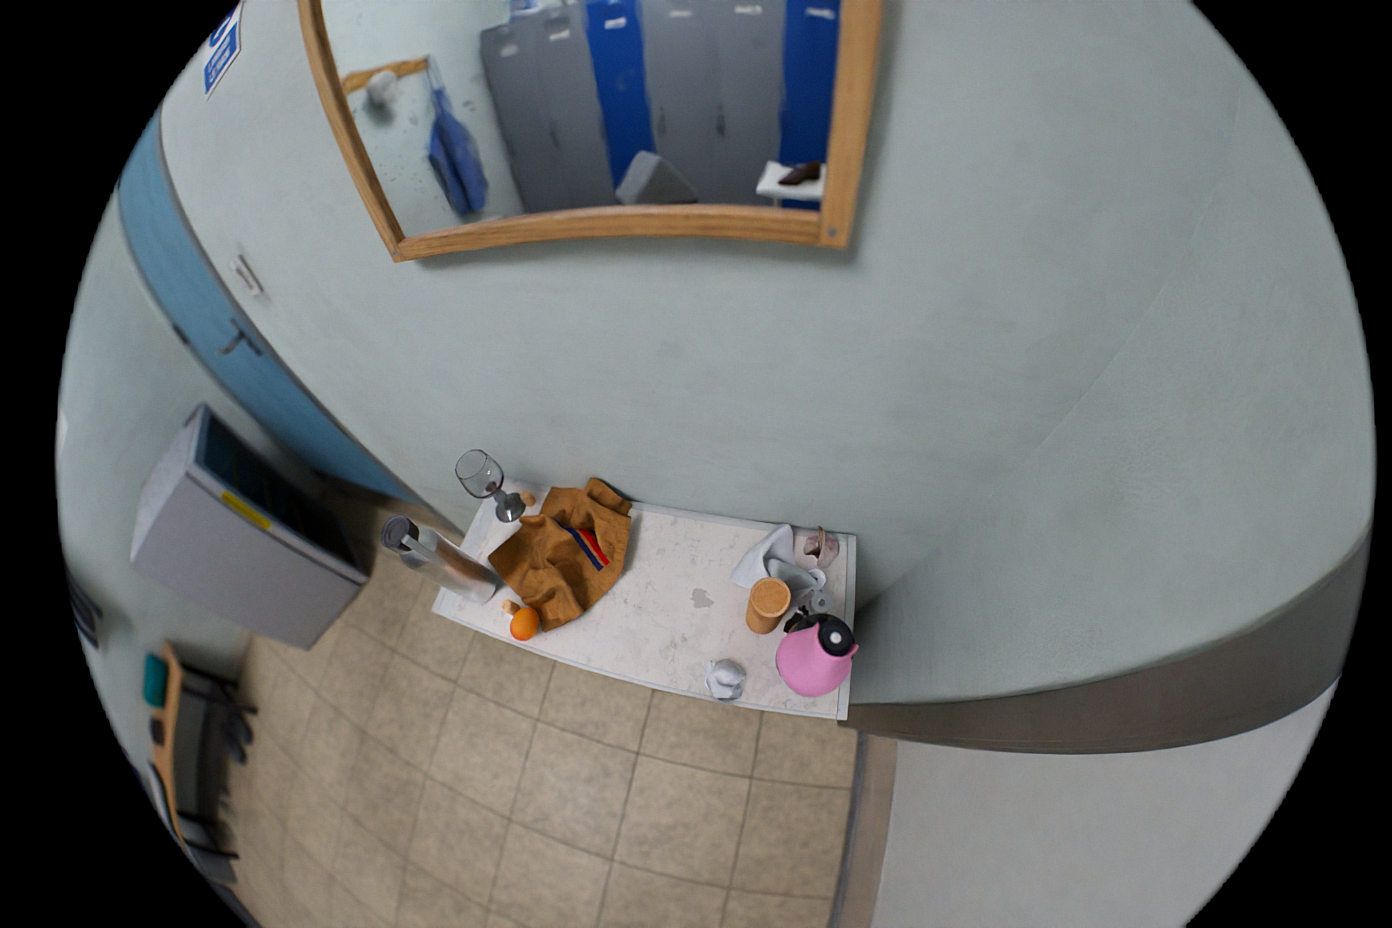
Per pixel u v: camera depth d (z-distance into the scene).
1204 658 0.115
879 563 0.714
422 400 0.552
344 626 1.064
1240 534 0.112
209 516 0.561
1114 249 0.183
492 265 0.321
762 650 0.519
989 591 0.427
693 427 0.477
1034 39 0.102
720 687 0.472
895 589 0.771
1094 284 0.211
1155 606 0.177
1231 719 0.074
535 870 0.673
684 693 0.488
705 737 0.925
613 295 0.335
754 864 0.708
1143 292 0.195
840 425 0.420
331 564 1.006
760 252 0.276
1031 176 0.172
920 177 0.201
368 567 1.218
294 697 0.860
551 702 0.977
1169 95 0.075
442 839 0.685
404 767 0.803
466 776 0.819
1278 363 0.080
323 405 0.661
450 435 0.633
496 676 1.014
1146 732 0.140
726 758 0.889
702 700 0.987
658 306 0.337
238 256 0.300
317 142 0.194
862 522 0.591
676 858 0.722
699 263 0.294
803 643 0.354
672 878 0.687
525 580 0.564
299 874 0.414
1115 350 0.245
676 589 0.579
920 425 0.392
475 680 1.001
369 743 0.827
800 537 0.624
